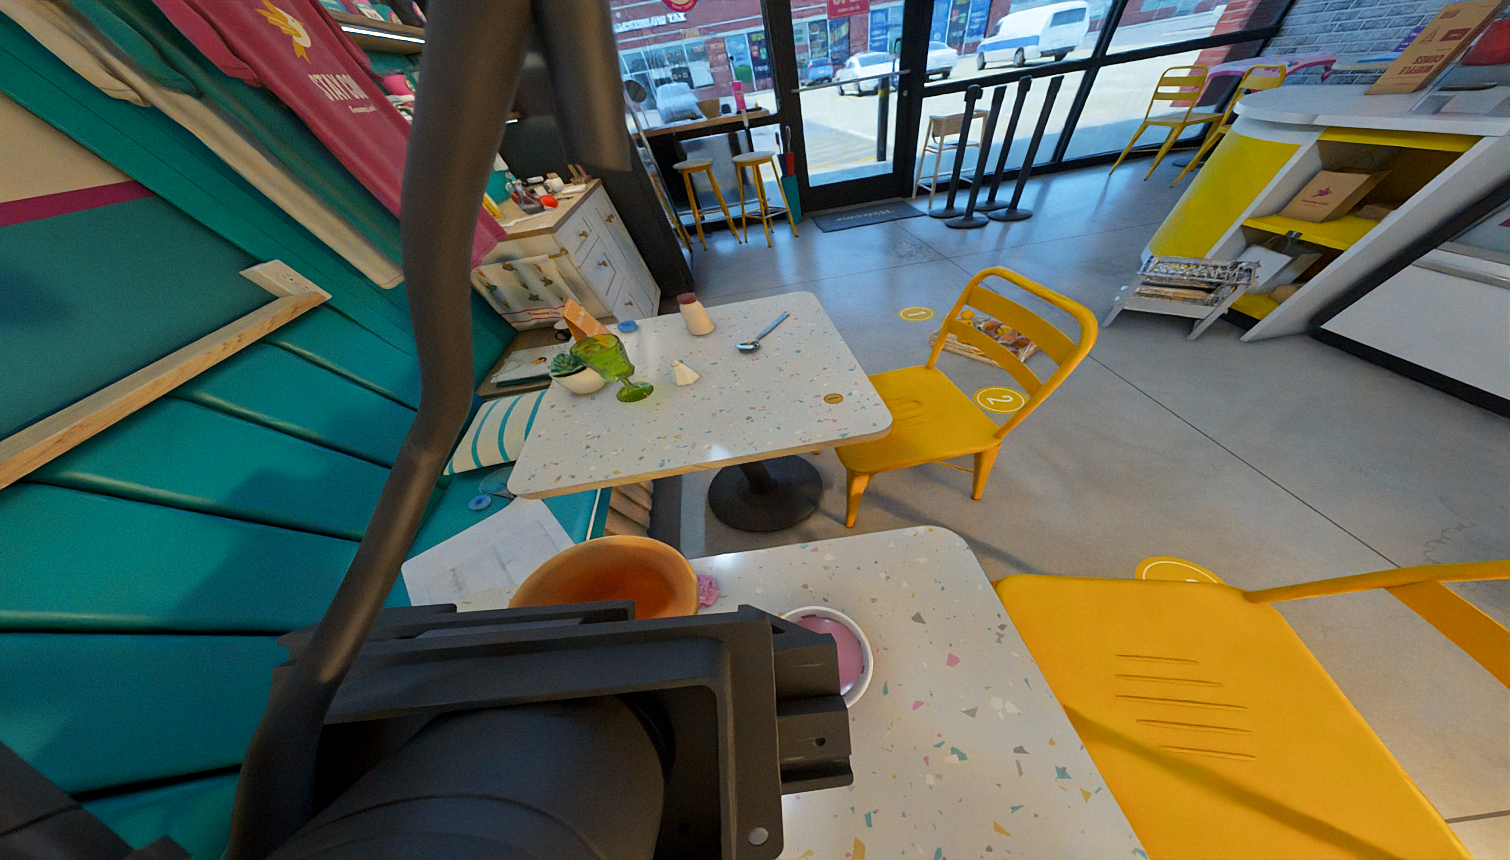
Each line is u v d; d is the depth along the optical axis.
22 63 0.605
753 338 0.824
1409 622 0.846
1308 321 1.516
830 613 0.352
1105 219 2.710
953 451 0.862
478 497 0.932
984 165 2.637
